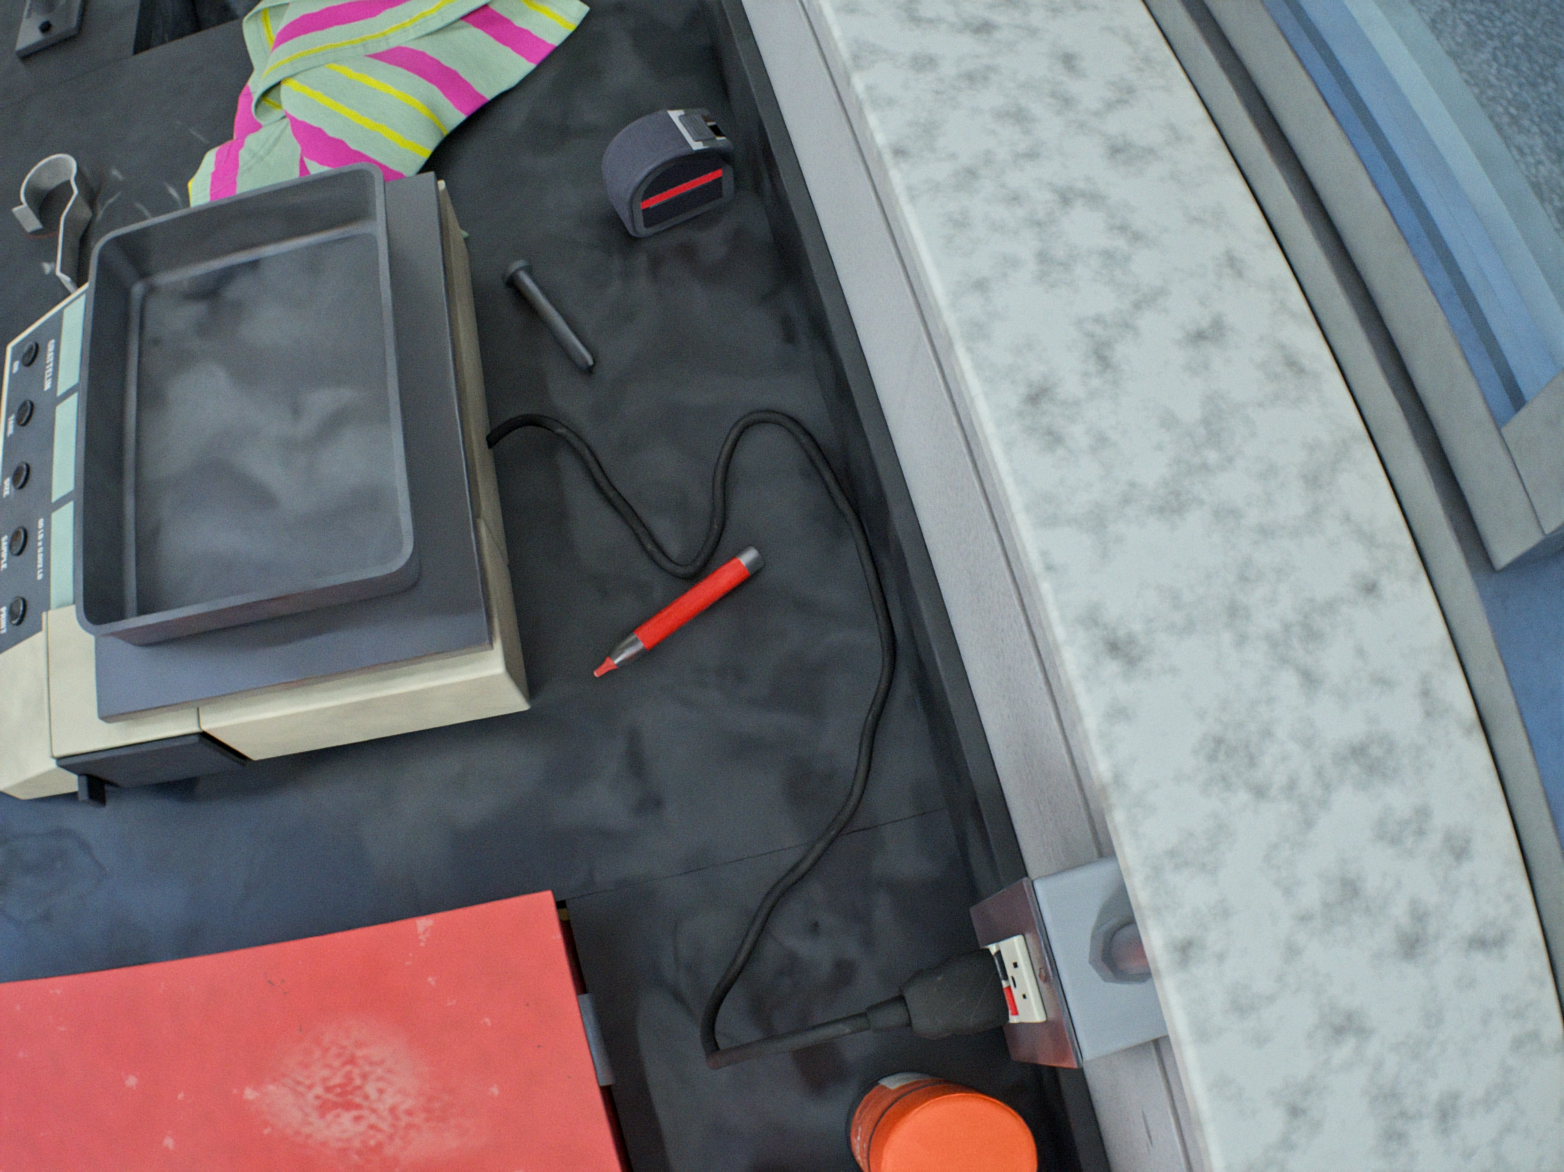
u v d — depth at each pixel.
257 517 0.648
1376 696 0.317
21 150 0.892
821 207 0.736
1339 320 0.347
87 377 0.625
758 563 0.755
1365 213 0.328
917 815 0.716
